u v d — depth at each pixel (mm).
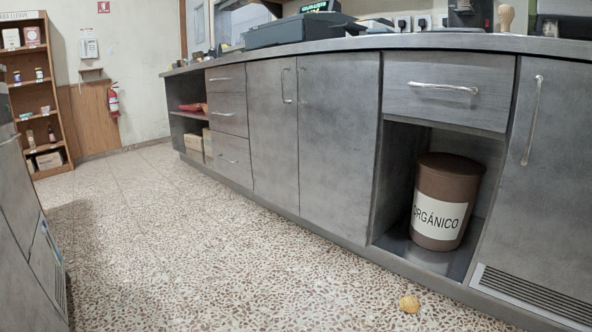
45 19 1721
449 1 767
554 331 575
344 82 859
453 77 607
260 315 838
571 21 395
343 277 1018
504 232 583
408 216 1189
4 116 553
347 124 902
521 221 544
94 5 2188
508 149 535
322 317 830
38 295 466
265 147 1283
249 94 1262
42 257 609
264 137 1267
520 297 606
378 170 886
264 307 874
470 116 605
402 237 1032
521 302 608
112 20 2397
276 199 1338
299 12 1215
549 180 475
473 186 804
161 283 955
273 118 1179
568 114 412
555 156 454
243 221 1443
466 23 730
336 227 1081
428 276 905
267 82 1140
